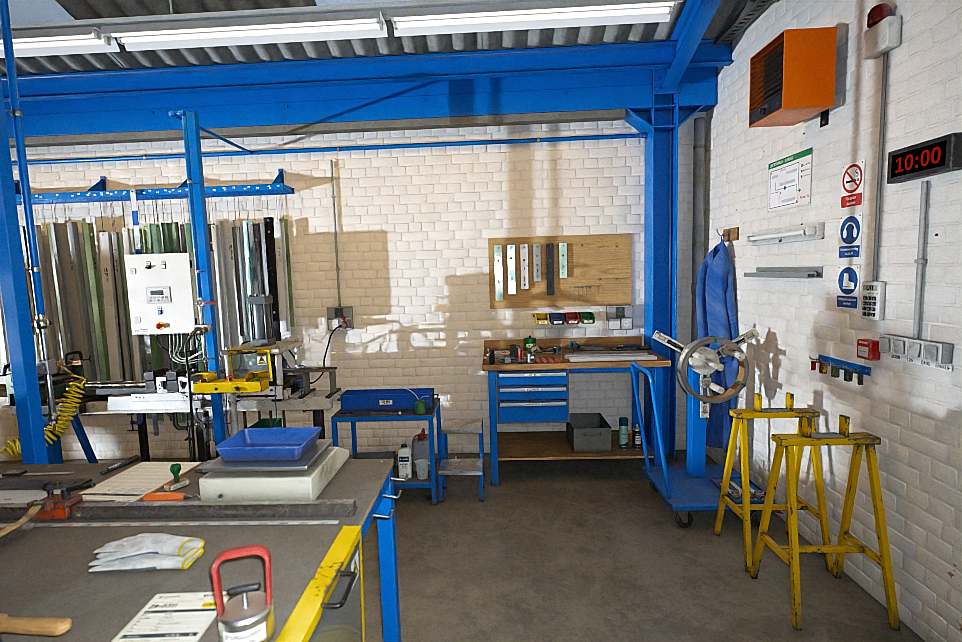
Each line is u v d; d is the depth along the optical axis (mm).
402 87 3811
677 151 3769
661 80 3708
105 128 3936
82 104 3929
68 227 4013
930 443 1973
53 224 4051
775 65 2551
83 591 980
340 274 4187
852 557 2428
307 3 3210
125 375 4198
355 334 4235
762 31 3092
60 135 3961
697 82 3713
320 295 4212
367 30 2815
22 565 1079
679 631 2125
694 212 3928
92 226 4119
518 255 4092
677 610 2254
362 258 4167
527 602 2342
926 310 1974
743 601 2300
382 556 1614
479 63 3563
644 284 4074
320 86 3662
